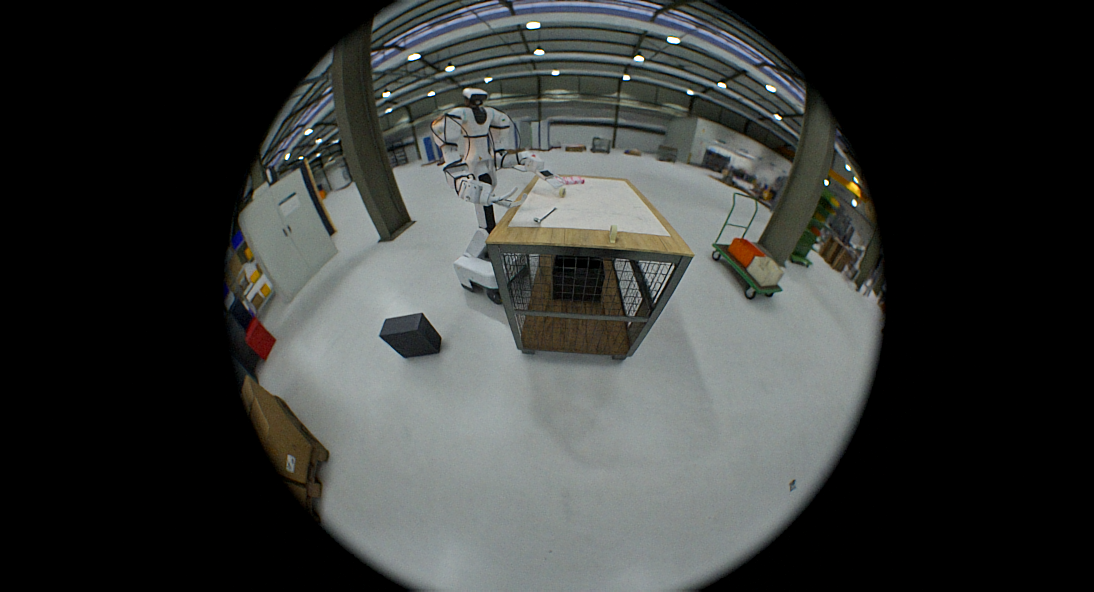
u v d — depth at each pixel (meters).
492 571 0.388
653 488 0.745
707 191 5.667
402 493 0.644
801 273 2.249
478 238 1.483
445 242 2.636
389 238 2.801
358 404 0.989
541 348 1.298
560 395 1.189
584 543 0.551
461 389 1.194
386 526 0.433
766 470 0.593
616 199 1.060
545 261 2.023
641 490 0.748
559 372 1.305
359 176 1.964
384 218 2.702
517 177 5.542
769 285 1.622
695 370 1.260
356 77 1.036
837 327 1.261
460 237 2.727
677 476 0.769
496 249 0.727
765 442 0.747
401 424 0.965
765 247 2.700
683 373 1.254
